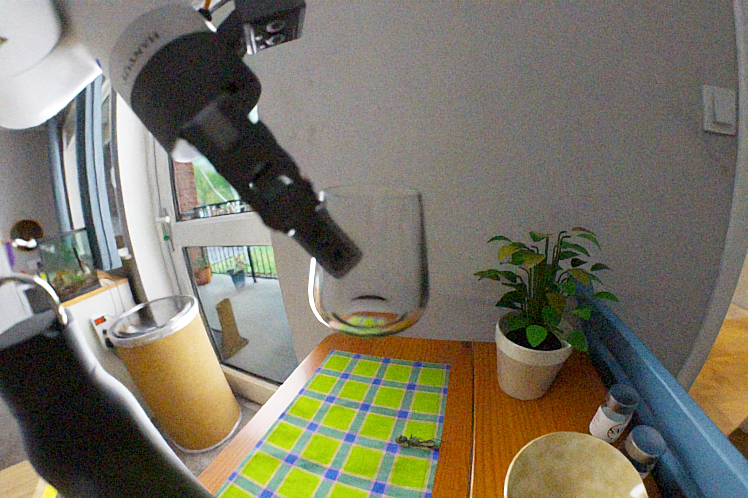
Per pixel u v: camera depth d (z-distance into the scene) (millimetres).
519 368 278
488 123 358
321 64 407
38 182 1148
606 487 124
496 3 281
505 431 250
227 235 839
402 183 432
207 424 816
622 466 123
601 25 231
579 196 340
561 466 168
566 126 316
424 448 248
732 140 185
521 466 170
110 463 62
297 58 416
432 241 445
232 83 102
